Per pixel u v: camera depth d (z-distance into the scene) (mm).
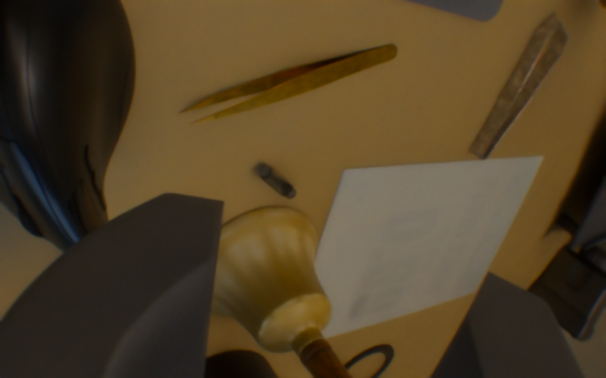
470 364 75
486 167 384
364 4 251
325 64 259
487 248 460
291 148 282
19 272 238
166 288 74
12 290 241
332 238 339
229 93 241
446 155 353
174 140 244
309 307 273
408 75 293
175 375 88
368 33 263
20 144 137
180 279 77
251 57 239
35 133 138
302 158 290
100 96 177
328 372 251
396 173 334
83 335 61
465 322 83
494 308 90
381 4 256
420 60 291
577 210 539
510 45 323
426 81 303
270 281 277
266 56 243
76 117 154
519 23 315
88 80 160
